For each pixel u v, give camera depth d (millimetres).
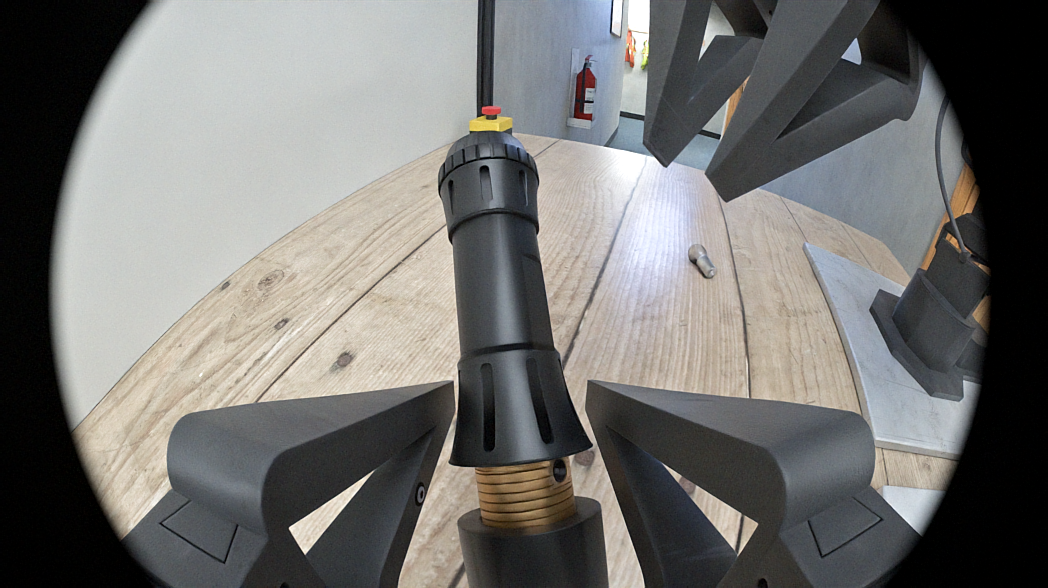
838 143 52
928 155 460
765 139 55
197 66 201
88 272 147
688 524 56
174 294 264
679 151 85
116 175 158
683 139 84
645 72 5015
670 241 424
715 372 260
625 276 360
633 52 4851
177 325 268
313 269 355
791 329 300
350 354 266
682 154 3940
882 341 260
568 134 1977
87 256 144
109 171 149
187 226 266
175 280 263
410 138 607
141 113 162
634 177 601
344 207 478
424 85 585
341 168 479
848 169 989
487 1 608
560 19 1329
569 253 390
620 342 287
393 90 518
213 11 181
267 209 375
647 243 416
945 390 175
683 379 256
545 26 1196
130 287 203
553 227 435
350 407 55
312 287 330
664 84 74
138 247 206
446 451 208
